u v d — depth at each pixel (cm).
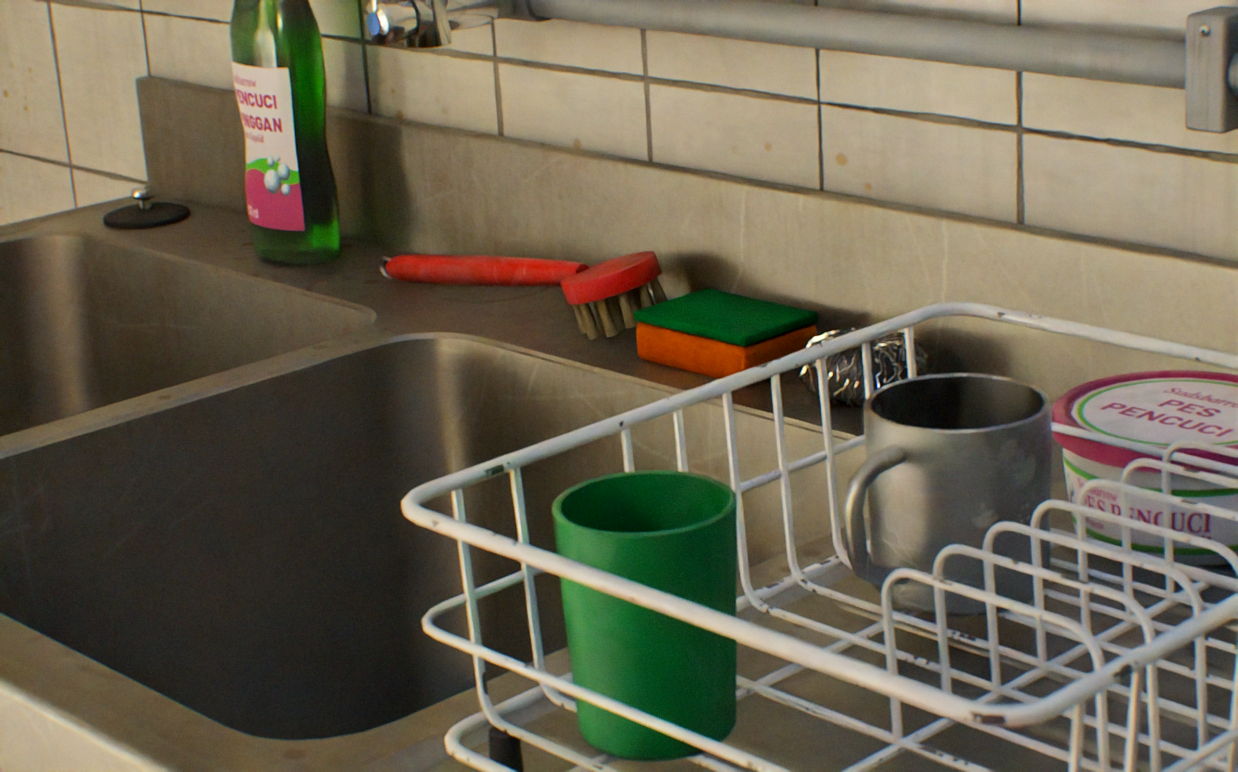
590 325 147.7
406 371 152.9
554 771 94.1
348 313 160.7
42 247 186.1
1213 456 106.8
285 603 149.6
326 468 150.3
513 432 150.3
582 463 145.9
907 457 98.3
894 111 137.2
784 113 143.6
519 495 93.1
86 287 185.9
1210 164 122.3
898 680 71.1
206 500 144.3
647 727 88.0
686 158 151.0
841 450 106.2
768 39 139.3
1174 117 123.2
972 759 93.1
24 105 212.3
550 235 160.4
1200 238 124.0
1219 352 100.1
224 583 146.2
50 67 207.1
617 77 153.8
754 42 143.9
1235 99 117.6
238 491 145.8
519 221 162.5
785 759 93.4
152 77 194.2
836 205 140.2
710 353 139.1
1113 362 128.2
